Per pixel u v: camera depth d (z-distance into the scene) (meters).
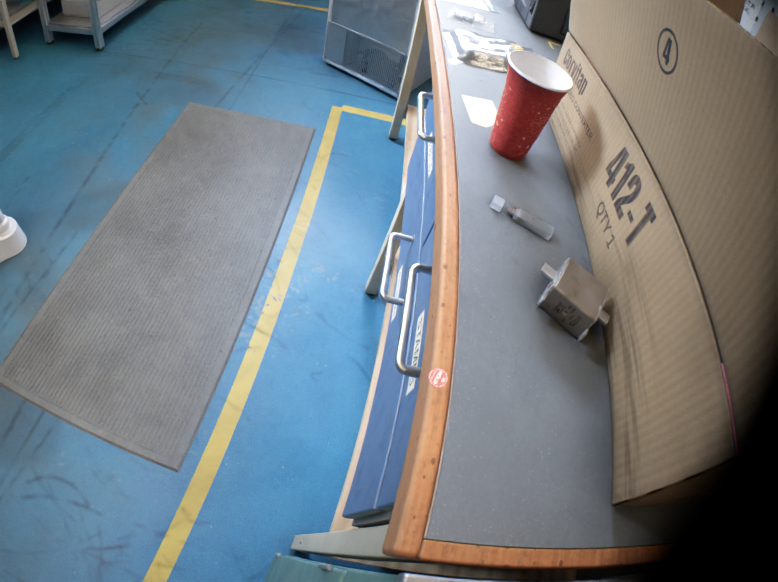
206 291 1.292
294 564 0.455
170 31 2.604
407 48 1.820
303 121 1.898
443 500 0.200
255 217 1.502
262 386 1.066
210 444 0.952
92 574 0.694
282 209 1.523
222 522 0.801
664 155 0.226
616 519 0.153
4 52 2.540
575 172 0.389
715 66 0.150
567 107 0.433
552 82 0.392
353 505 0.401
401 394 0.426
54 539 0.752
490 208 0.381
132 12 2.863
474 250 0.346
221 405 1.031
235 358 1.131
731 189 0.139
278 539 0.762
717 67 0.148
